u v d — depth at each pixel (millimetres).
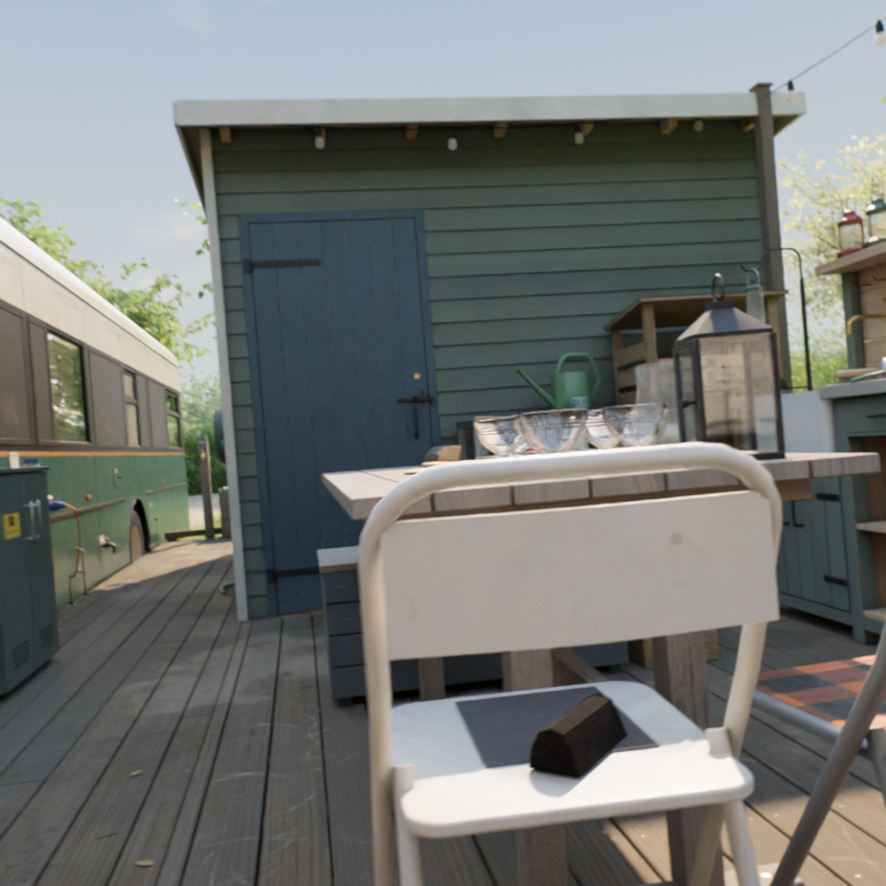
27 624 3323
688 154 4654
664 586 762
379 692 818
